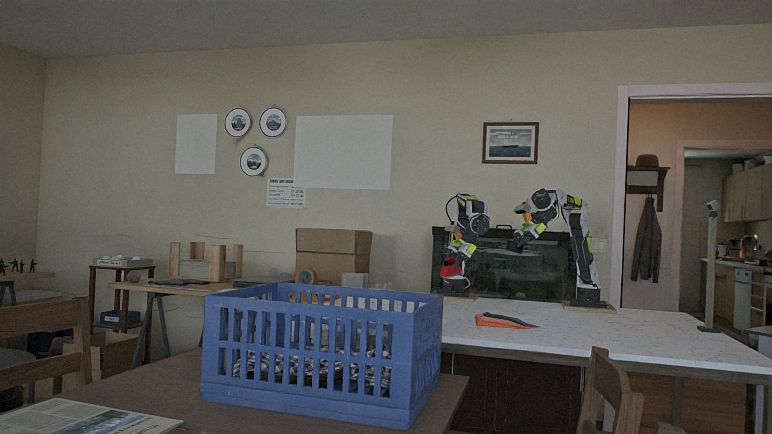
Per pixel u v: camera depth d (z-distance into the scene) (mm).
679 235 4918
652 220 4894
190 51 4060
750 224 7876
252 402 1181
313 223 3763
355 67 3710
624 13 3026
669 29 3196
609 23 3179
